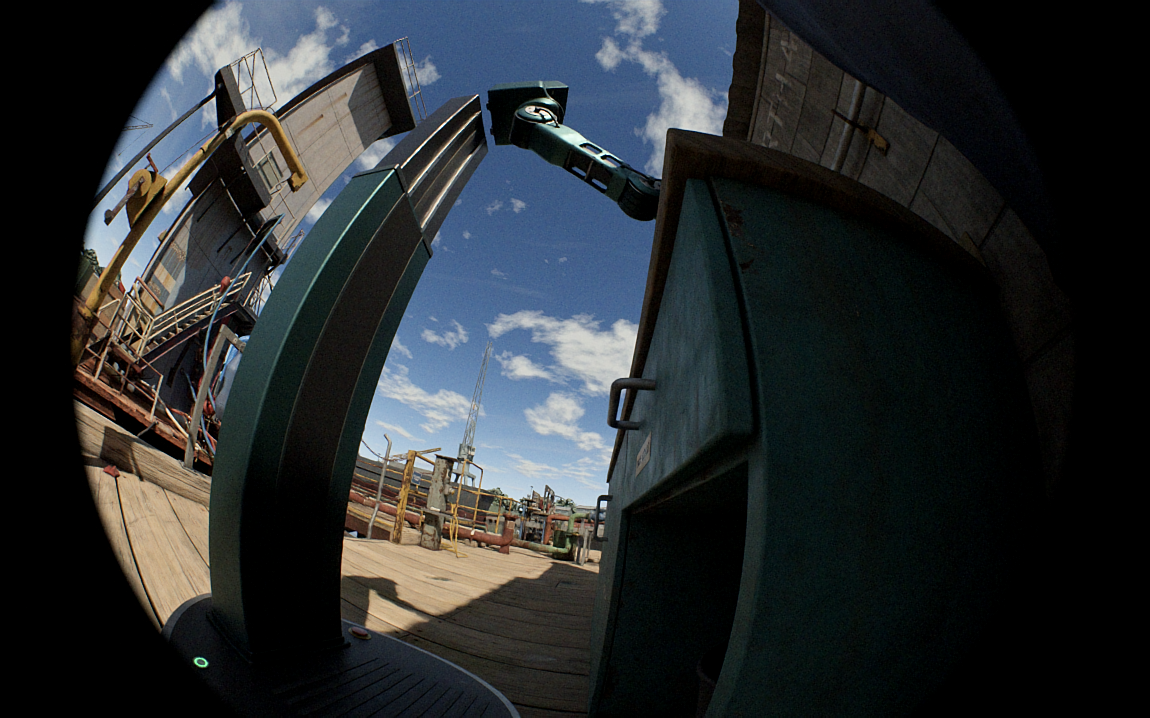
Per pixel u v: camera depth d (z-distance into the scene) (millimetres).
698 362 176
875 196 188
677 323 245
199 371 4042
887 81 104
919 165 309
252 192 4532
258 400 247
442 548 3346
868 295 155
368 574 1315
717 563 504
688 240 213
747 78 1145
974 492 70
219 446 211
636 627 452
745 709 54
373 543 2256
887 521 89
